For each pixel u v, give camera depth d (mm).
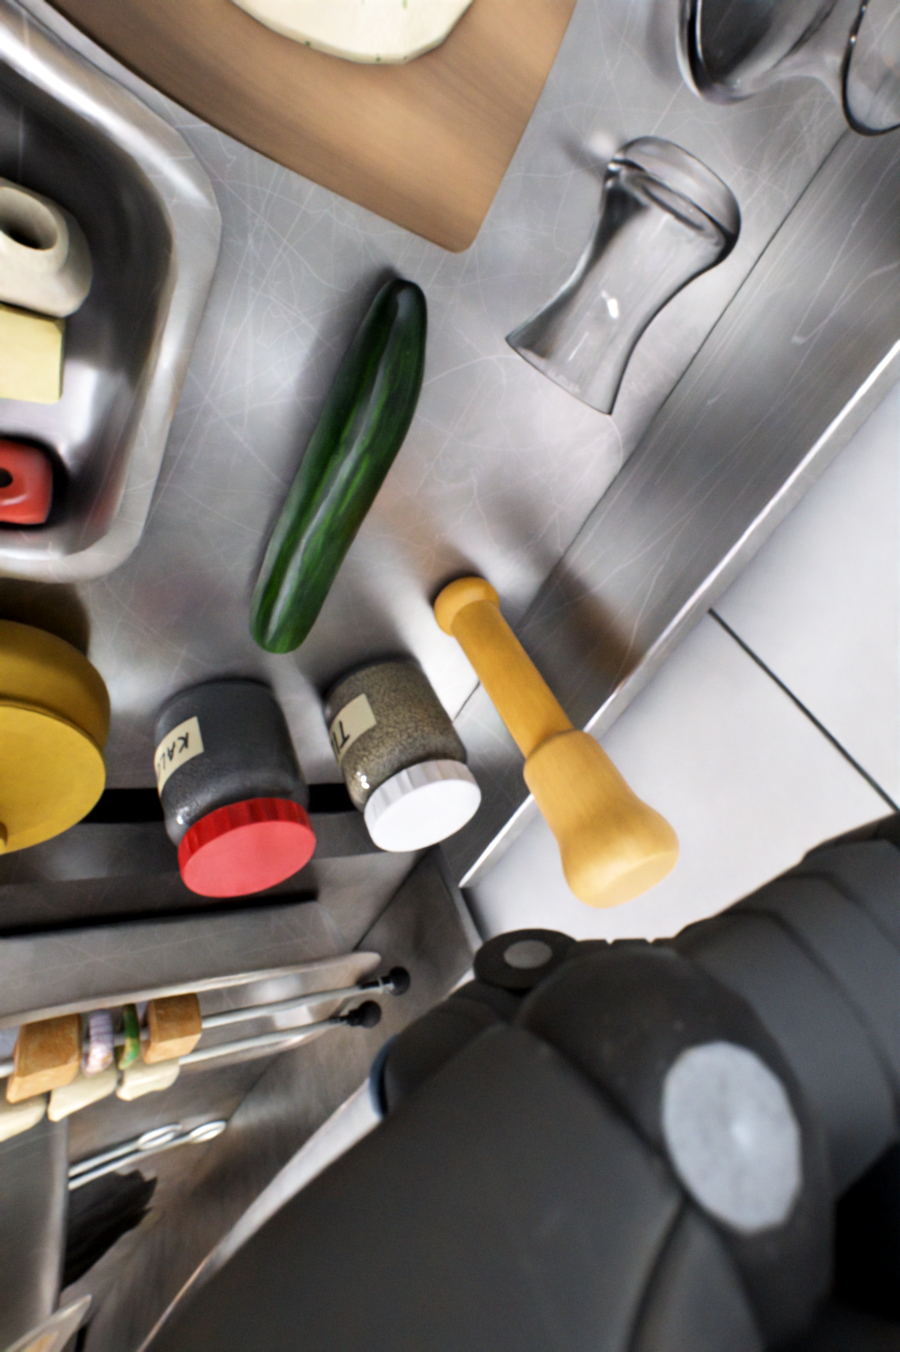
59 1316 468
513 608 479
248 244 267
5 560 275
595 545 438
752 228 347
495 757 500
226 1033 552
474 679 518
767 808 365
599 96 280
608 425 400
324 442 310
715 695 395
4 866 402
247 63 218
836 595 345
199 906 491
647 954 72
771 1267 55
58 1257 497
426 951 558
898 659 319
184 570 357
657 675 428
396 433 308
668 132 300
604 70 275
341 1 212
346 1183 56
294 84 225
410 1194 53
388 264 293
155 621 372
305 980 585
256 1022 569
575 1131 56
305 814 391
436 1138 57
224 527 349
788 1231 56
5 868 401
